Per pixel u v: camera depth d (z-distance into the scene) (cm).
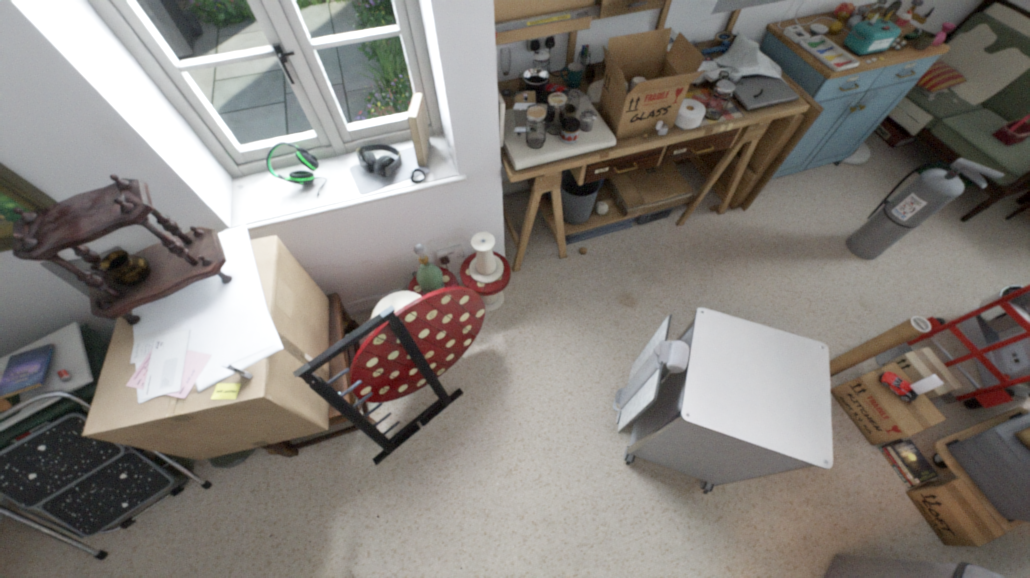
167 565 180.7
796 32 235.3
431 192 185.4
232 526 188.3
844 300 249.1
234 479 198.5
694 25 230.3
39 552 183.3
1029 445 164.2
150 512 191.3
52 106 113.6
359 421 172.8
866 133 279.0
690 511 191.0
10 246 139.1
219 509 191.9
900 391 193.1
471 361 229.4
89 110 117.2
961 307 246.4
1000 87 276.7
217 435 144.9
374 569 179.7
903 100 292.8
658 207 257.1
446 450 205.1
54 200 134.5
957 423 211.3
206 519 189.8
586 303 248.4
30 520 161.9
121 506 176.9
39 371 156.8
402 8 148.2
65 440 159.3
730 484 196.8
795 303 248.1
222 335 135.8
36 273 155.5
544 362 229.0
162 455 179.3
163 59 138.2
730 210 286.6
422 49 161.0
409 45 159.5
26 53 102.8
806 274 258.9
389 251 210.1
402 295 199.9
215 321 138.5
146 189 119.5
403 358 186.6
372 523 188.8
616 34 219.7
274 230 174.8
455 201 195.1
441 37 131.2
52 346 165.7
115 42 127.3
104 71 118.6
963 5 285.1
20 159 122.0
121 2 123.2
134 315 137.7
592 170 195.4
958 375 224.5
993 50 278.3
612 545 184.1
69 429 159.1
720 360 137.3
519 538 185.6
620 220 256.5
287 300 155.8
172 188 144.6
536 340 235.9
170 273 135.3
